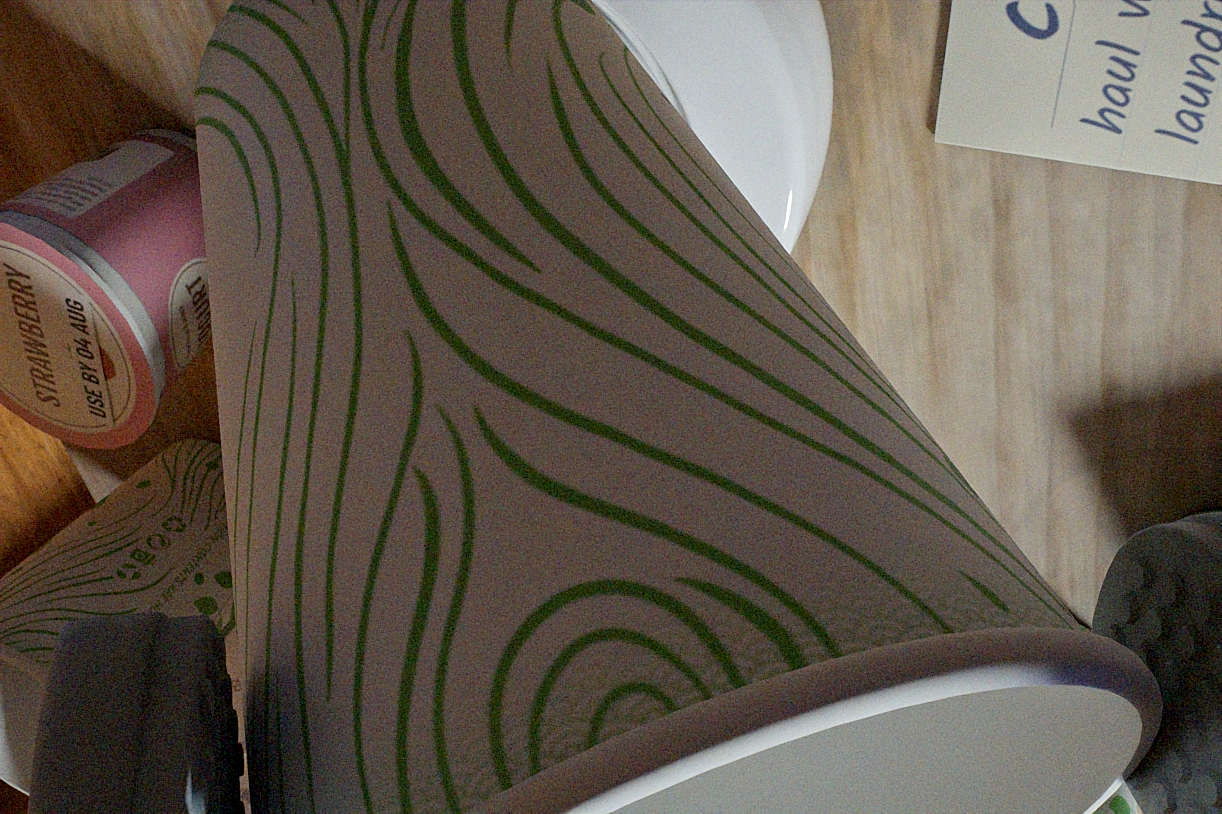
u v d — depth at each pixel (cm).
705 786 15.4
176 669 9.3
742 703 8.2
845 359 11.5
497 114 12.7
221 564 44.1
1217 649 10.8
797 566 9.2
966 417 33.9
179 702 9.1
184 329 35.7
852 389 11.1
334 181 12.6
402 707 9.2
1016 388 32.8
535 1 14.5
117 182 35.5
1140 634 12.0
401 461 10.3
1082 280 30.4
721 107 23.9
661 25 23.2
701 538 9.3
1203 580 11.0
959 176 30.0
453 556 9.6
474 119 12.6
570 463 9.8
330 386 11.2
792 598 8.9
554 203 11.8
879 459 10.4
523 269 11.2
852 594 9.1
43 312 34.4
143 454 48.8
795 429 10.2
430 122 12.6
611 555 9.2
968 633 8.8
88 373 35.1
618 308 10.8
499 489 9.8
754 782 15.3
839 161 30.9
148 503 43.8
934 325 32.6
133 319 33.5
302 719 10.0
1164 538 11.5
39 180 42.0
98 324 33.8
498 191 11.9
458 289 11.2
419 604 9.5
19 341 35.5
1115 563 12.3
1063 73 27.6
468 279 11.2
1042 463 33.8
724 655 8.6
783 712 8.1
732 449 9.9
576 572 9.2
